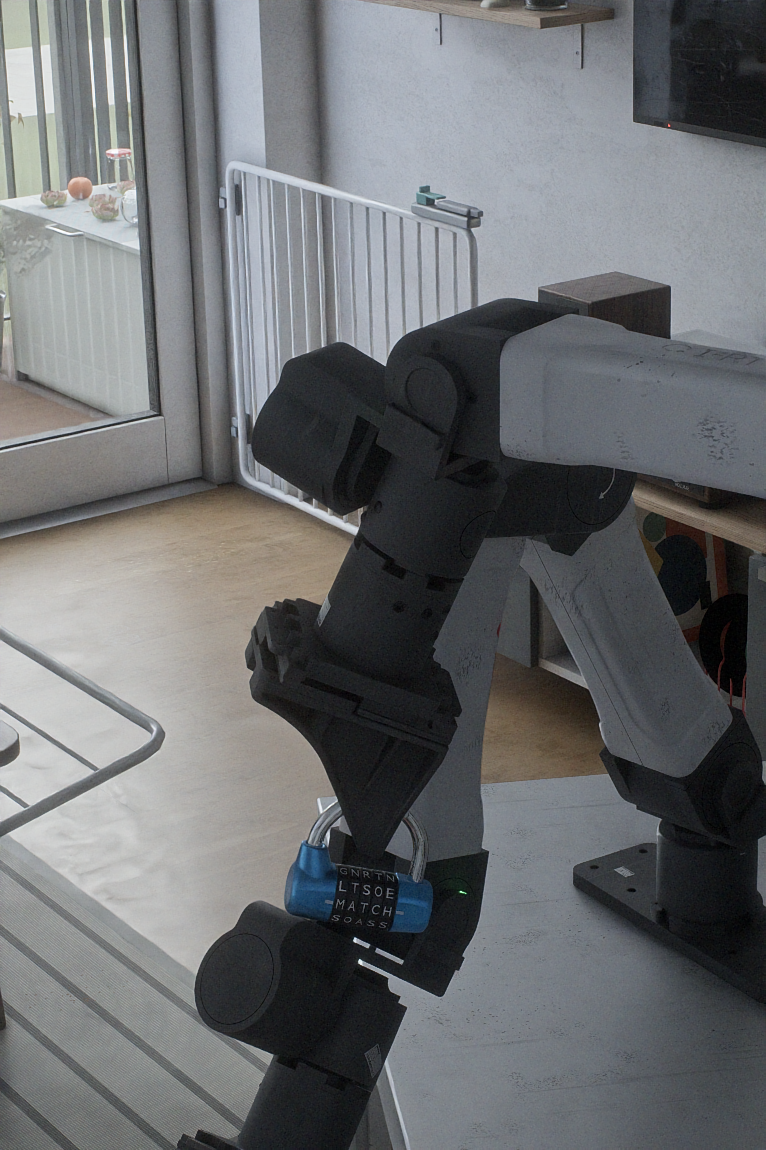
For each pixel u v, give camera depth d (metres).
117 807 4.178
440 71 5.048
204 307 5.645
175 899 3.862
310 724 1.227
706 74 4.306
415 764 1.253
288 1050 1.320
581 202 4.773
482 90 4.948
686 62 4.340
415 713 1.215
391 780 1.256
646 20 4.401
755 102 4.223
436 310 4.901
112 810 4.168
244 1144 1.345
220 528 5.500
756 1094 1.406
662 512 4.062
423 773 1.245
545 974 1.540
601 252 4.757
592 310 4.307
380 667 1.213
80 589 5.164
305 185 5.207
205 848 4.025
